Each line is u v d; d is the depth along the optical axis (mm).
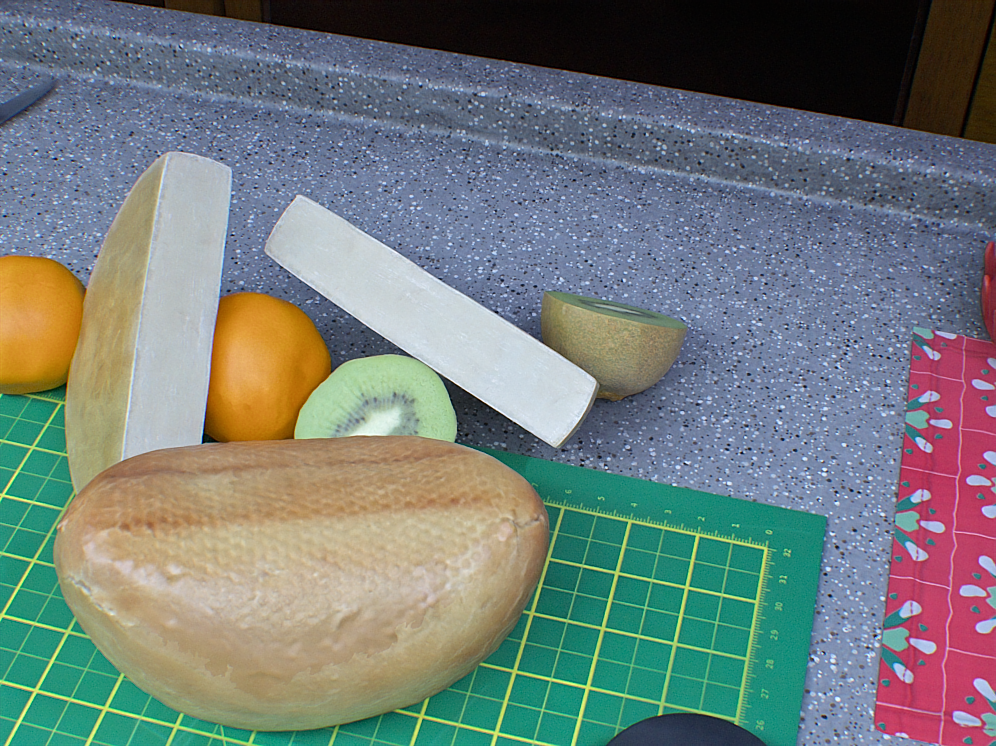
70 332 580
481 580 467
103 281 575
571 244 692
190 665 450
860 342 651
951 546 570
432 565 464
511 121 734
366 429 556
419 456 496
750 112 720
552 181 726
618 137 725
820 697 521
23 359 573
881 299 672
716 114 718
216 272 554
